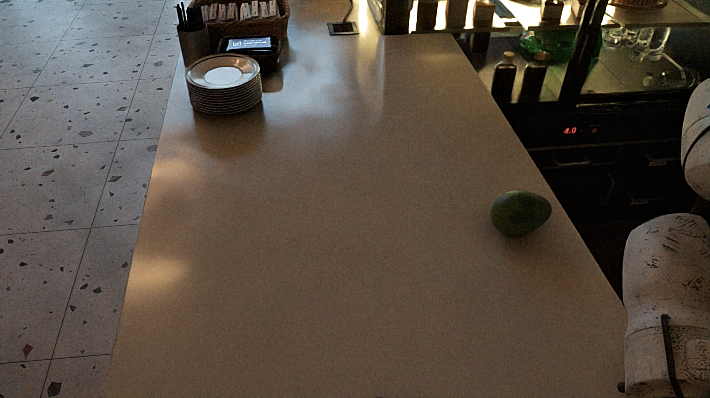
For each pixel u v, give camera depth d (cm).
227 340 70.0
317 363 67.6
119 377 65.6
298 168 97.3
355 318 72.9
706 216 196.6
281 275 78.4
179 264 79.7
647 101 173.4
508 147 102.9
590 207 195.8
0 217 216.1
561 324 72.3
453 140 104.4
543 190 93.5
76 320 178.9
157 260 80.2
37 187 230.7
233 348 69.1
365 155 100.5
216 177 95.1
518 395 64.5
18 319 178.6
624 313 73.7
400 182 94.7
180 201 90.3
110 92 291.4
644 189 193.0
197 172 96.1
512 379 66.1
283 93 117.0
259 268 79.4
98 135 260.6
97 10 377.7
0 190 228.9
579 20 164.5
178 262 80.0
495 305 74.7
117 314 181.2
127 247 204.7
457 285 77.4
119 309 182.8
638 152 180.6
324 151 101.3
